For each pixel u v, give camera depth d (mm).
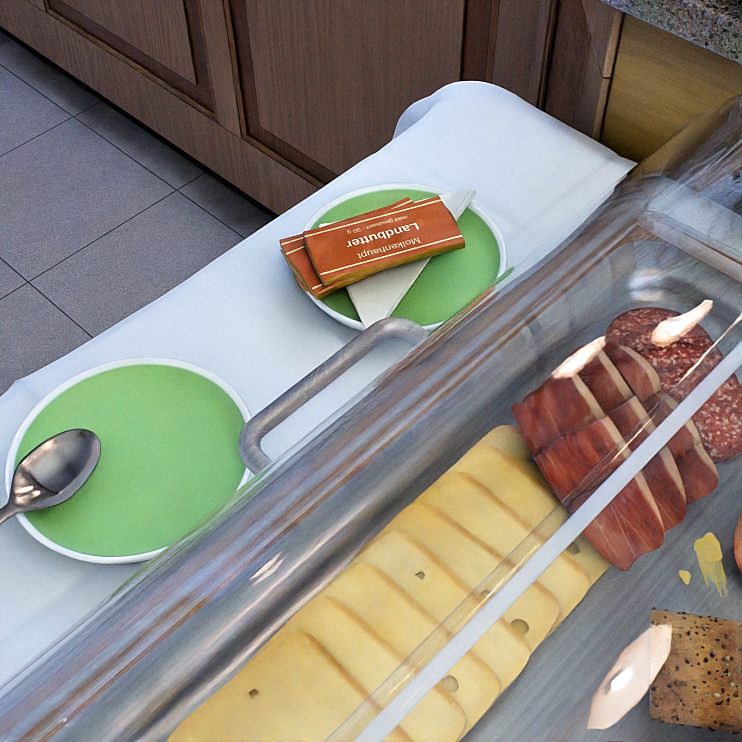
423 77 1265
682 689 452
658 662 455
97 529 581
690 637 460
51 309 1734
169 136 1847
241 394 654
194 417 631
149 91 1801
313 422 640
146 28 1686
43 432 622
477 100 848
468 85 864
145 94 1819
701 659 454
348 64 1357
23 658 543
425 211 693
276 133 1585
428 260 692
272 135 1607
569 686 497
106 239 1842
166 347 681
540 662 505
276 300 706
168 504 591
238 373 665
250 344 681
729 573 534
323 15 1335
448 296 693
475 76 1206
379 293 671
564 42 975
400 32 1248
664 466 543
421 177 787
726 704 451
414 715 477
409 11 1215
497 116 833
